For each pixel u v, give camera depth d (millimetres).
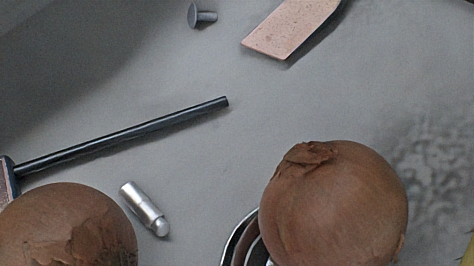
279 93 363
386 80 367
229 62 372
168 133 352
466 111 359
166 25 382
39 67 370
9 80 366
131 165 344
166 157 346
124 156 347
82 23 382
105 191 338
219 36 379
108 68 370
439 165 346
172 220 332
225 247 324
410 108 360
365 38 379
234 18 385
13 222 259
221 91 364
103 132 352
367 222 258
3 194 322
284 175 283
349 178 263
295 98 362
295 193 270
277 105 360
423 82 367
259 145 350
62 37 378
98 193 281
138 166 344
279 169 291
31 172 335
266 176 342
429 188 340
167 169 344
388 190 267
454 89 365
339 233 258
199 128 354
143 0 390
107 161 345
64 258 251
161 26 382
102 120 356
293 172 279
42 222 256
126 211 334
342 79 368
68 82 366
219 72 369
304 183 270
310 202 263
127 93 363
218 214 333
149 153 347
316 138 352
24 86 364
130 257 275
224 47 376
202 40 378
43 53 373
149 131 344
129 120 356
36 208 261
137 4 388
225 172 343
